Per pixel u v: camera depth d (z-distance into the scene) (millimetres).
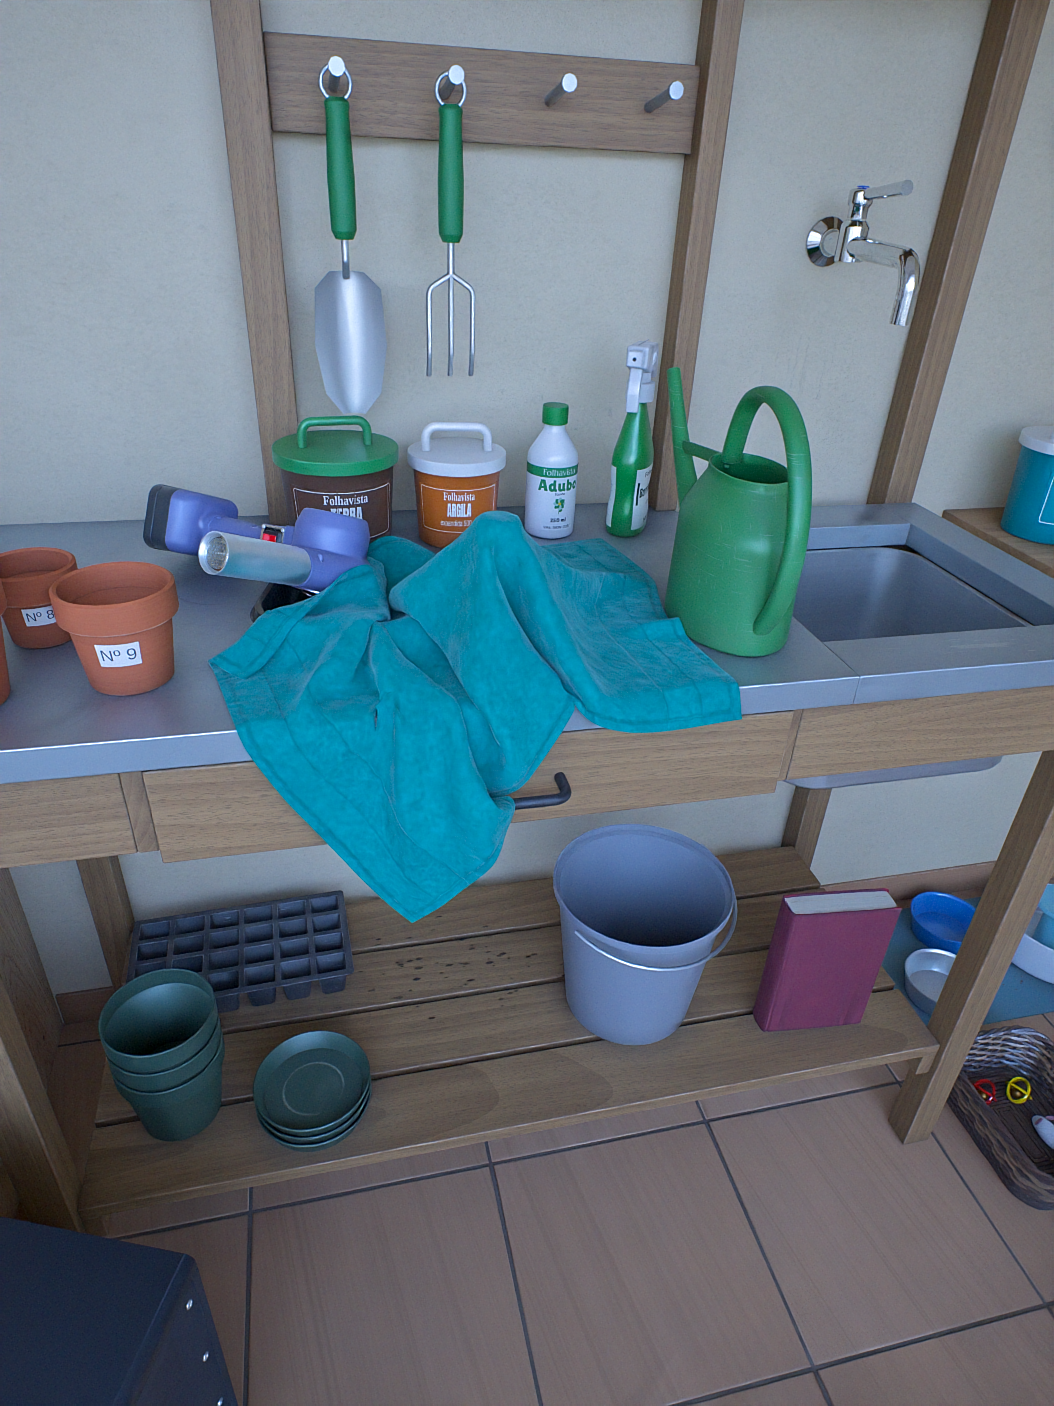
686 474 952
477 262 1007
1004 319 1191
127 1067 962
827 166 1040
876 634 1232
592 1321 1112
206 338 984
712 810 1543
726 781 838
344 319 954
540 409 1111
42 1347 630
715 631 822
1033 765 1676
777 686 787
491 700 716
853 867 1710
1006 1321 1132
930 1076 1254
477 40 901
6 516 1032
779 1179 1280
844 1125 1357
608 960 1104
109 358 973
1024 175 1098
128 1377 617
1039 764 1012
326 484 927
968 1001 1166
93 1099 1342
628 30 926
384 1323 1100
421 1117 1100
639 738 787
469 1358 1072
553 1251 1182
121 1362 624
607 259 1037
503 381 1082
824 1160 1308
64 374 971
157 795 704
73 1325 642
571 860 1220
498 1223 1210
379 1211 1217
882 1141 1337
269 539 862
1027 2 956
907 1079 1308
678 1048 1202
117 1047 1019
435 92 859
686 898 1261
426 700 716
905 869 1750
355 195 888
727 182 1024
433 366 1055
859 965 1182
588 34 920
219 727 688
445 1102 1119
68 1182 968
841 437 1227
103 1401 604
